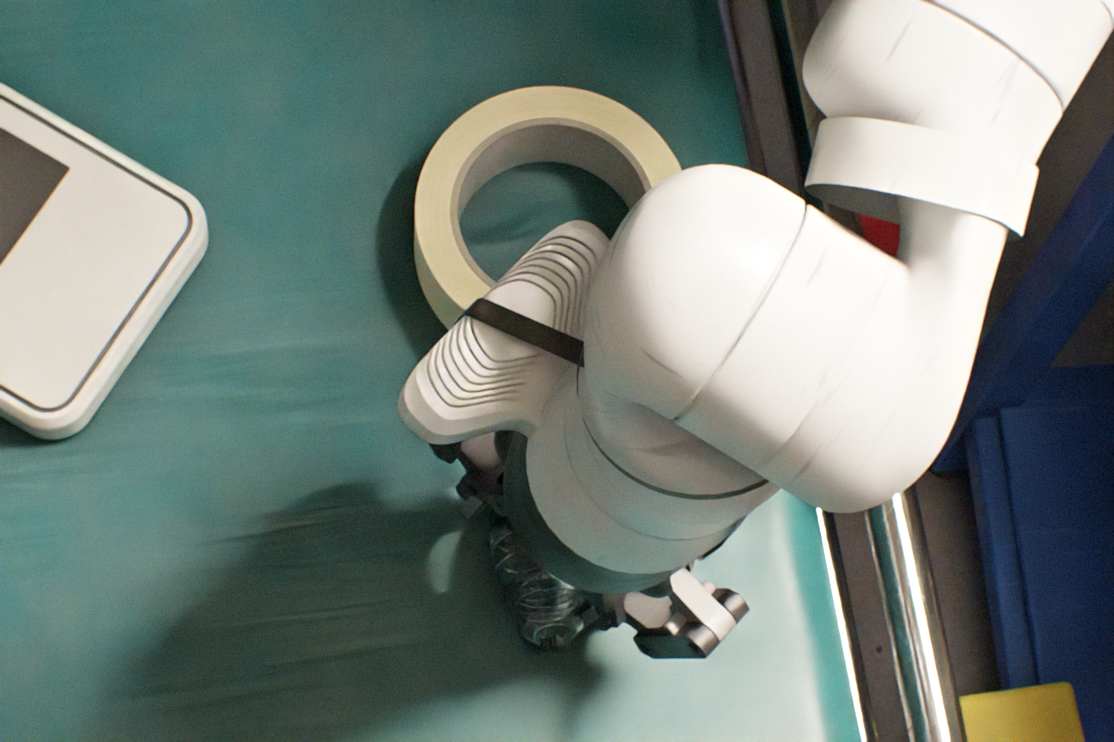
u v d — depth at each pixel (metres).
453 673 1.055
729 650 1.065
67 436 1.067
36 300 1.065
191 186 1.113
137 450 1.076
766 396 0.710
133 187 1.083
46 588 1.055
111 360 1.061
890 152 0.714
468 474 1.012
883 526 1.144
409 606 1.063
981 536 1.612
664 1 1.154
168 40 1.133
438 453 1.006
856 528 1.729
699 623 0.962
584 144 1.104
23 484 1.068
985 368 1.568
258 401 1.085
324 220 1.112
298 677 1.051
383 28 1.141
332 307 1.100
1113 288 1.793
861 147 0.719
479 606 1.064
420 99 1.132
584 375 0.829
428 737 1.047
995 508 1.598
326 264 1.106
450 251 1.070
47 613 1.052
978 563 1.727
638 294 0.710
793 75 1.208
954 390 0.716
